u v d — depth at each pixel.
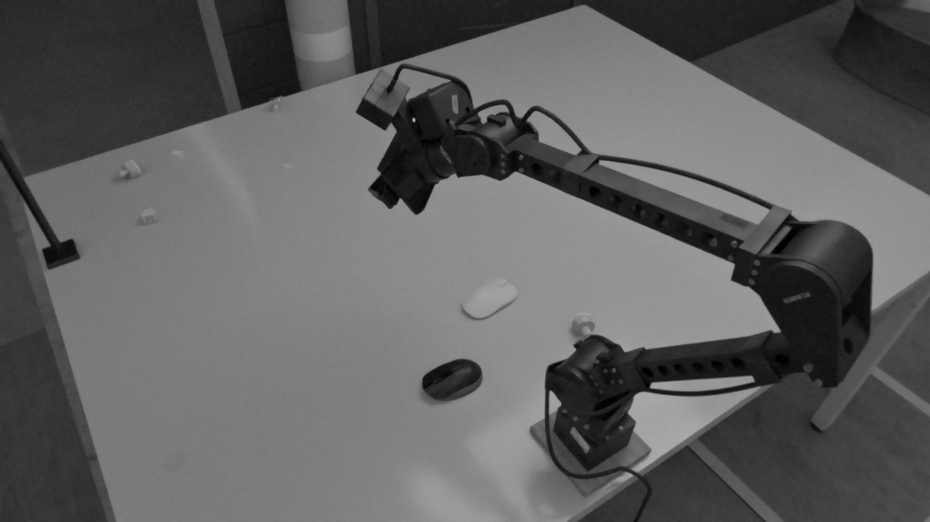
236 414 1.089
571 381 0.914
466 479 1.009
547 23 2.085
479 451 1.042
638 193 0.706
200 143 1.628
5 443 1.944
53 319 2.276
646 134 1.655
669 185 1.512
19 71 3.464
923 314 2.292
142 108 3.213
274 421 1.080
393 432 1.066
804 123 3.121
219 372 1.148
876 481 1.860
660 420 1.081
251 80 2.146
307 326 1.221
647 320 1.230
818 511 1.799
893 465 1.894
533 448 1.046
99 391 1.121
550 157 0.775
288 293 1.278
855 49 3.380
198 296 1.273
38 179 1.528
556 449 1.030
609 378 0.900
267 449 1.045
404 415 1.088
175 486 1.001
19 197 2.738
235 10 1.982
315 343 1.193
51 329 2.245
